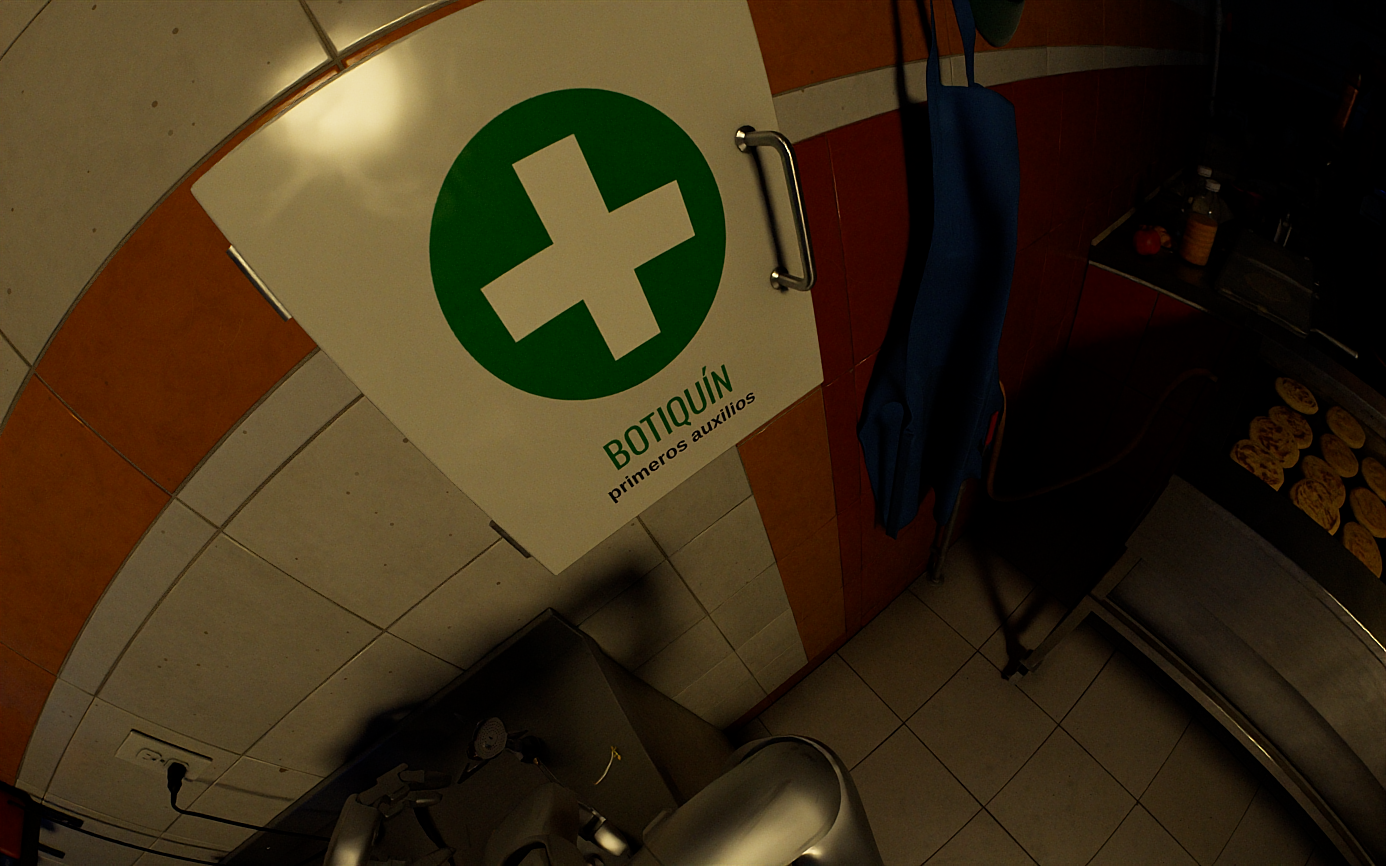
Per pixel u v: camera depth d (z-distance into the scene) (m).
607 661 0.665
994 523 1.443
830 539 0.878
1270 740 0.437
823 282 0.485
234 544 0.289
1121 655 1.053
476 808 0.496
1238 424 0.468
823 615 1.113
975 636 1.256
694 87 0.195
